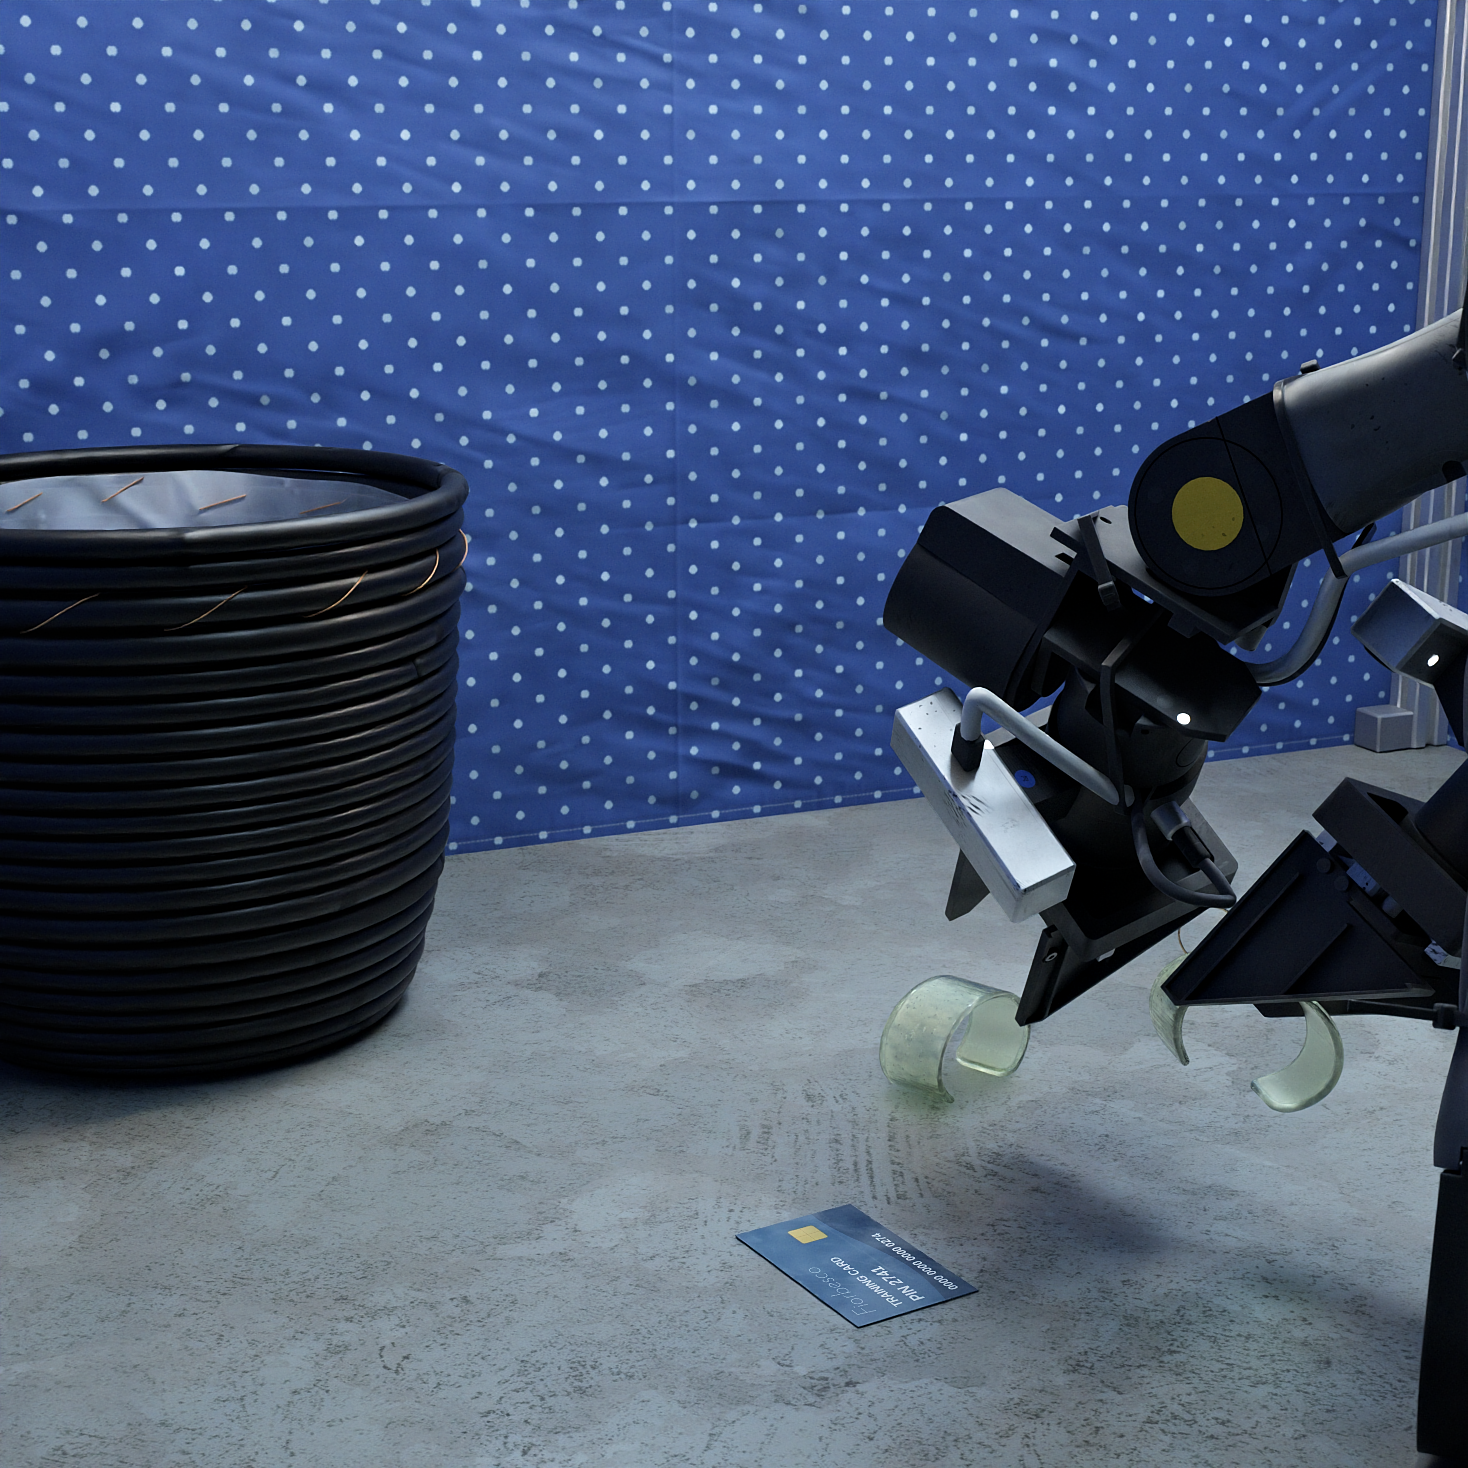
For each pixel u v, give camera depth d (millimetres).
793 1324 849
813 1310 859
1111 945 920
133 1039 1044
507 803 1411
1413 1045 1109
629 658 1421
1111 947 922
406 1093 1054
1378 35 1533
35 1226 926
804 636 1465
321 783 1029
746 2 1357
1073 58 1449
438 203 1312
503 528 1371
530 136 1324
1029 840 857
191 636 982
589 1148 997
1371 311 1580
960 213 1442
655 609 1421
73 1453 766
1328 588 812
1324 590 814
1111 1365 820
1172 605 833
